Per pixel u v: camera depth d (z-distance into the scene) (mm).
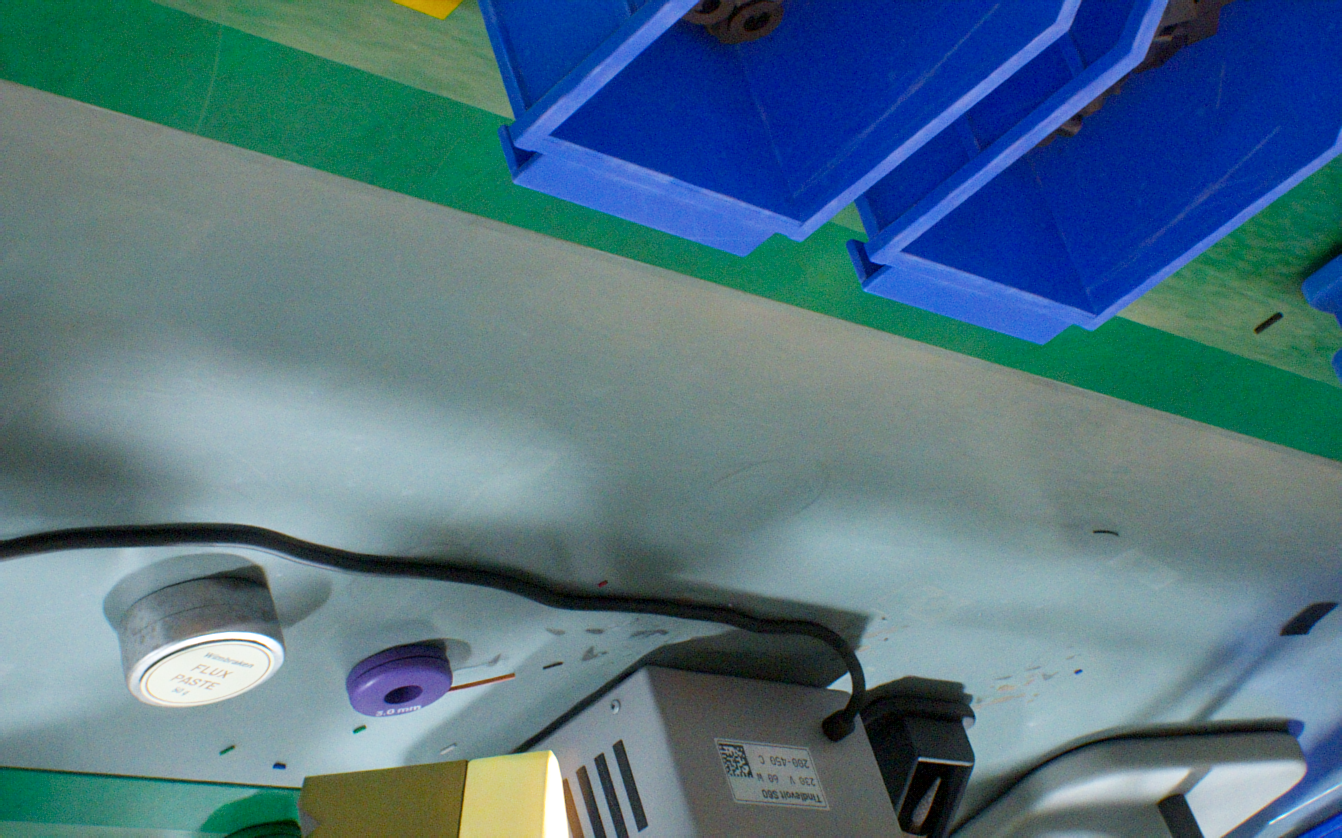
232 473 844
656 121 640
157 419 802
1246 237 900
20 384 764
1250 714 1367
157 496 843
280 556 891
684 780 1035
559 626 1021
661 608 1022
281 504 871
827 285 846
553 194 621
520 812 140
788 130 674
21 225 697
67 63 644
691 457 927
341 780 145
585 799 1070
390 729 1061
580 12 595
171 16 639
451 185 736
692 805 1030
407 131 708
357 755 1075
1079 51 653
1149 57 736
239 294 755
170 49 650
